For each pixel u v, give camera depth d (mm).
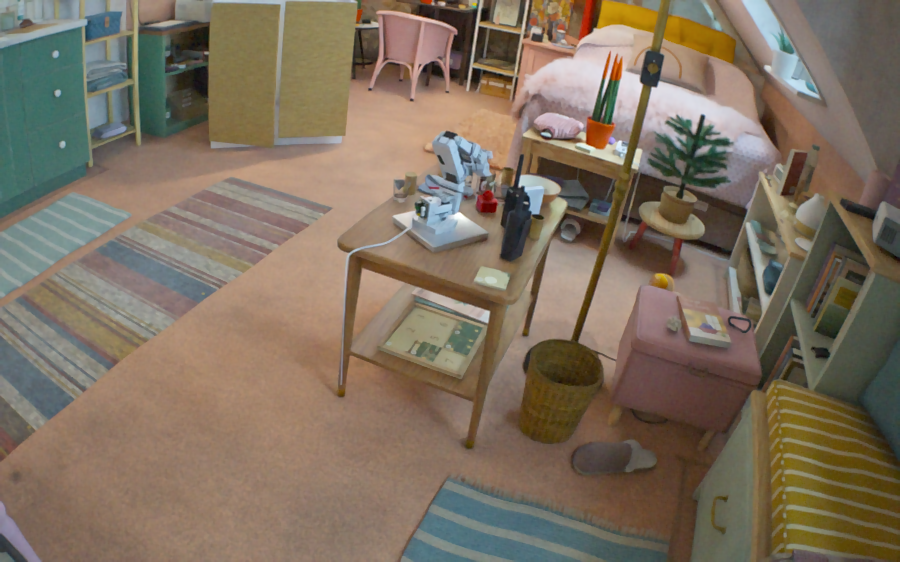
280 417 1532
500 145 3648
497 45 5074
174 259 2114
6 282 1793
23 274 1855
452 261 1347
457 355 1584
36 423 1302
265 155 3124
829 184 2025
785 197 2057
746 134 2529
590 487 1446
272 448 1433
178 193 2609
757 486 957
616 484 1460
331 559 1175
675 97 2700
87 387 1470
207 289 1981
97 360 1572
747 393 1407
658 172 2709
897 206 1123
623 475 1490
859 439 963
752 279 2255
